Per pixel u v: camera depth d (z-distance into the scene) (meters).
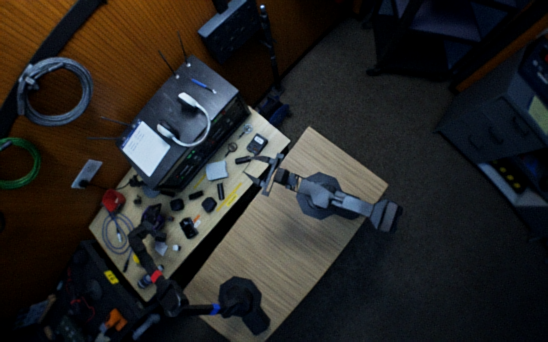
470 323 1.533
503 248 1.607
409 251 1.714
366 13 2.035
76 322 1.001
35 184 0.707
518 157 1.231
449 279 1.633
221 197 1.091
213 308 0.800
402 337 1.596
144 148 0.912
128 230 1.134
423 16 1.306
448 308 1.590
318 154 1.113
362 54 2.006
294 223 1.075
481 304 1.550
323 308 1.711
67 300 1.044
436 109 1.866
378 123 1.898
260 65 1.592
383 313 1.653
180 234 1.106
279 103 1.751
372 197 1.059
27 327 1.597
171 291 0.715
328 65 2.018
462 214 1.708
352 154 1.880
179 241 1.101
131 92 0.881
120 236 1.123
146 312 1.036
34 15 0.394
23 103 0.469
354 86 1.966
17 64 0.430
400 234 1.744
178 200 1.091
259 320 0.966
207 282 1.067
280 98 2.009
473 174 1.746
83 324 1.013
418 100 1.894
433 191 1.767
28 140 0.591
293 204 1.089
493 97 1.086
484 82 1.354
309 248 1.051
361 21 2.063
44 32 0.447
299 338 1.685
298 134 1.946
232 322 1.024
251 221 1.094
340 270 1.749
